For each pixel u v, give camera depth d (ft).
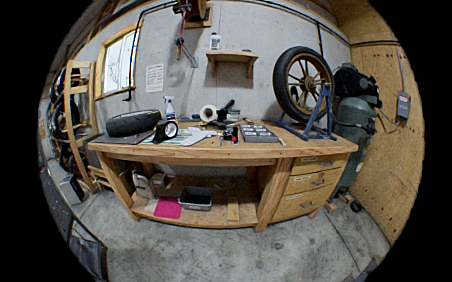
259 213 2.497
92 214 1.585
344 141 1.998
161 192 3.170
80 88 1.660
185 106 3.329
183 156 1.494
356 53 2.231
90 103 2.472
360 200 2.563
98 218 1.647
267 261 1.794
